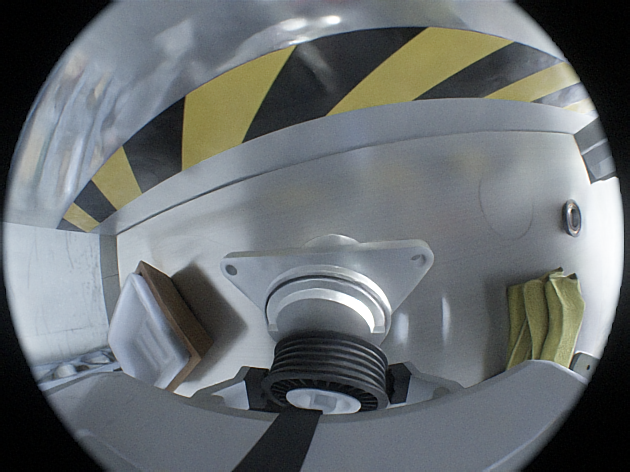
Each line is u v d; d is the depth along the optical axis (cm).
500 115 9.7
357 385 6.7
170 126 8.0
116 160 8.4
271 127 10.5
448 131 12.6
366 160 14.2
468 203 12.3
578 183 8.8
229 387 7.6
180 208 17.8
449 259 12.4
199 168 12.9
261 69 6.4
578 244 8.8
